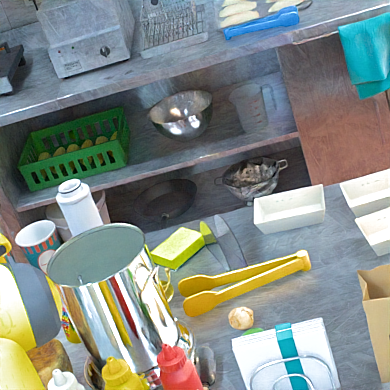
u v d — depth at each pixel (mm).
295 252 1728
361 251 1665
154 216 3495
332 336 1484
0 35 3472
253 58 3539
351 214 1783
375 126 3027
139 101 3628
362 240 1695
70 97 2929
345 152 3077
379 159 3092
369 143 3060
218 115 3378
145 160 3230
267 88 3458
